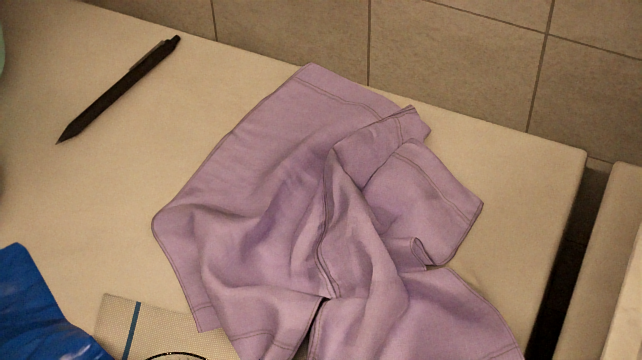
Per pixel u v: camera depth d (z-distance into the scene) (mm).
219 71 1116
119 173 1064
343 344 954
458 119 1087
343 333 959
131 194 1054
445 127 1083
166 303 1003
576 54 1077
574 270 1355
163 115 1093
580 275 1013
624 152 1161
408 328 986
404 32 1134
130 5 1251
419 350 974
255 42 1227
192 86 1108
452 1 1078
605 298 1000
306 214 1023
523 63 1110
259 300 953
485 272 1013
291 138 1072
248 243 1002
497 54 1113
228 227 987
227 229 986
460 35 1110
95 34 1139
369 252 947
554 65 1098
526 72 1119
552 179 1056
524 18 1063
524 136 1078
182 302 1003
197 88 1107
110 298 1004
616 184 1052
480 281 1009
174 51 1128
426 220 1019
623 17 1021
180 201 1046
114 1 1255
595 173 1203
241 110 1095
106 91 1096
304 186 1050
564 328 989
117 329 991
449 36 1116
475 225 1035
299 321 942
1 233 1037
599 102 1117
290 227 1033
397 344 976
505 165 1063
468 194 1045
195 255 1021
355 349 946
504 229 1032
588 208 1253
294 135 1074
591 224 1274
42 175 1064
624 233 1029
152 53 1114
